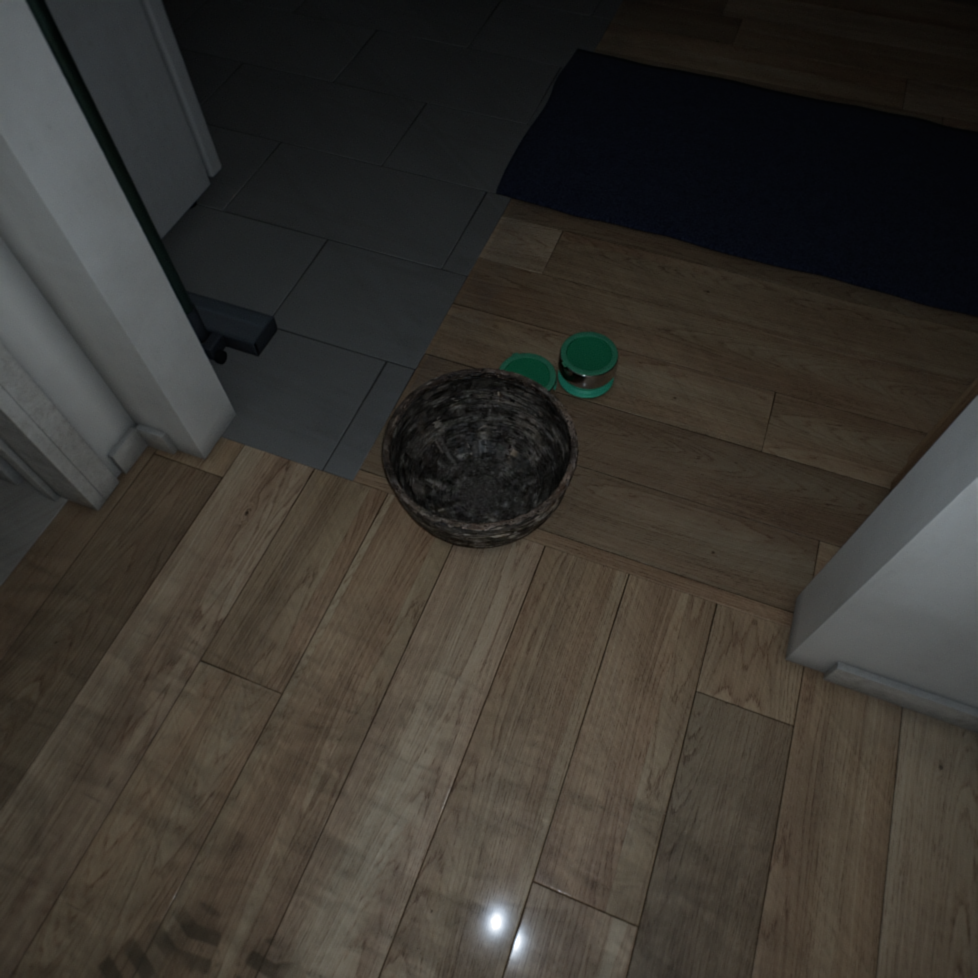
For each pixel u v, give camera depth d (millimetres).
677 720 1201
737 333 1632
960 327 1633
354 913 1066
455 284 1721
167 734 1200
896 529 928
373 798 1146
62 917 1068
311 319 1669
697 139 1984
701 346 1614
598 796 1144
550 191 1873
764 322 1648
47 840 1121
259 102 2107
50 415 1236
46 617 1307
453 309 1680
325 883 1086
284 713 1215
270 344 1632
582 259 1759
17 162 906
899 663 1119
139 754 1184
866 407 1523
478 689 1231
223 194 1899
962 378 1559
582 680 1237
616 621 1290
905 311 1660
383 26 2310
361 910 1068
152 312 1206
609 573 1337
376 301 1696
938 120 2024
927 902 1065
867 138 1974
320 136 2021
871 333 1628
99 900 1079
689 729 1194
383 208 1863
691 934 1048
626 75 2136
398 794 1148
